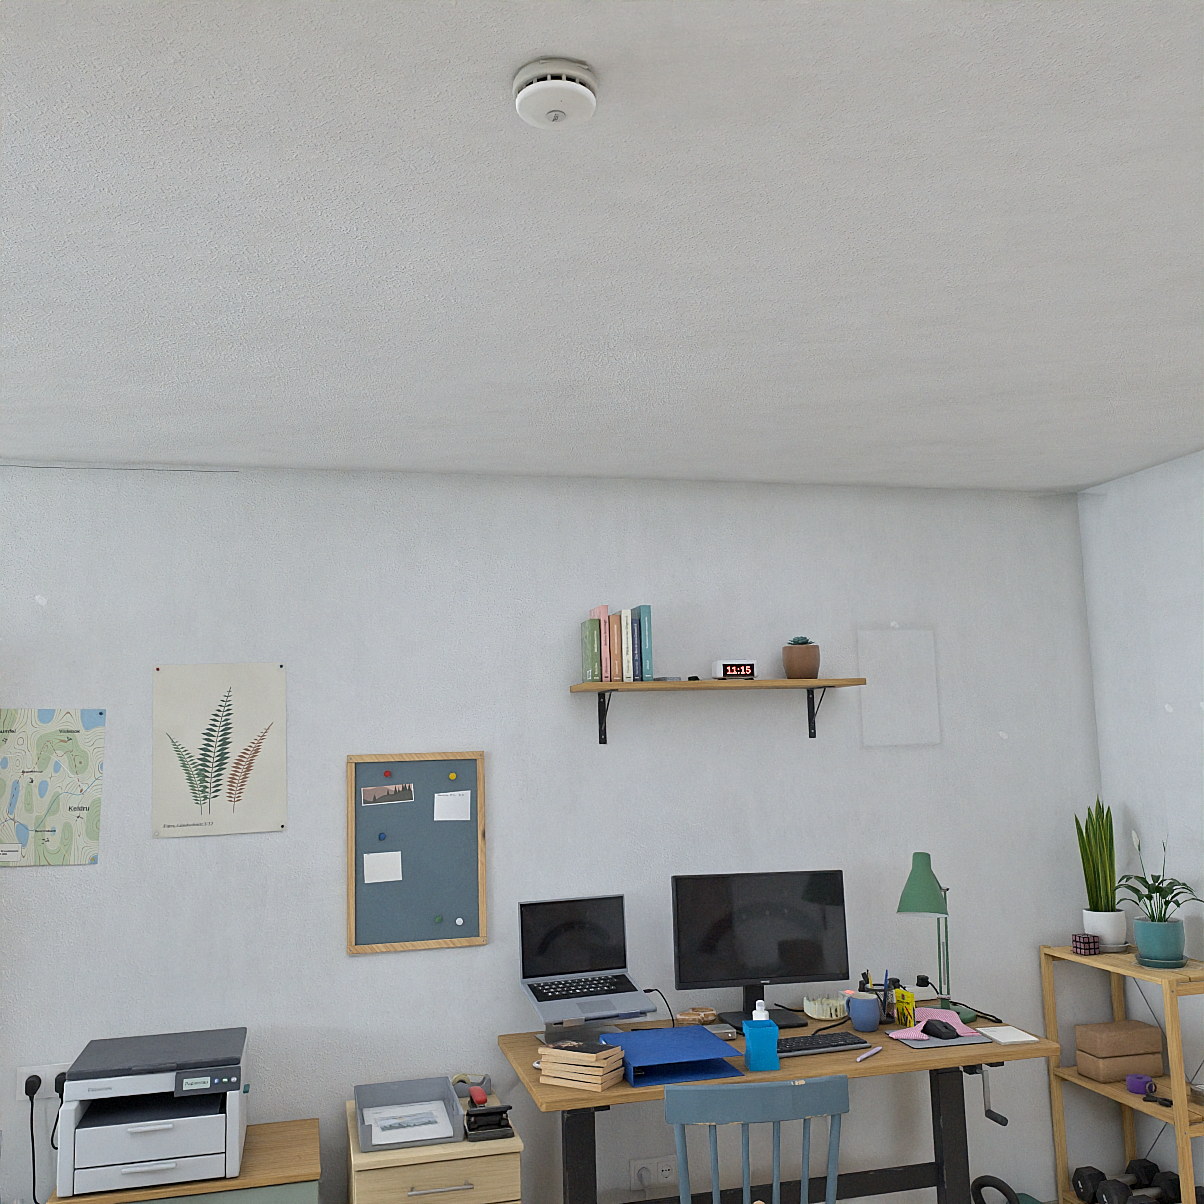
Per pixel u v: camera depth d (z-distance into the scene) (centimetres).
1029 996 374.3
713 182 172.1
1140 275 212.1
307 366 249.1
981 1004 369.7
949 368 263.1
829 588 375.8
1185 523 354.6
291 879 322.4
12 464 318.7
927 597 384.4
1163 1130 362.6
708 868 353.0
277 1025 316.5
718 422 302.3
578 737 348.3
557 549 354.5
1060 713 391.2
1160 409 302.1
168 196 171.5
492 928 334.4
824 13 132.6
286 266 197.5
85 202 172.7
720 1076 279.4
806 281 210.5
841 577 377.4
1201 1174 347.1
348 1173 303.5
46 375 250.0
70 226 180.3
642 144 160.5
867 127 157.7
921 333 239.5
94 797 312.5
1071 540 401.5
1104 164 170.0
